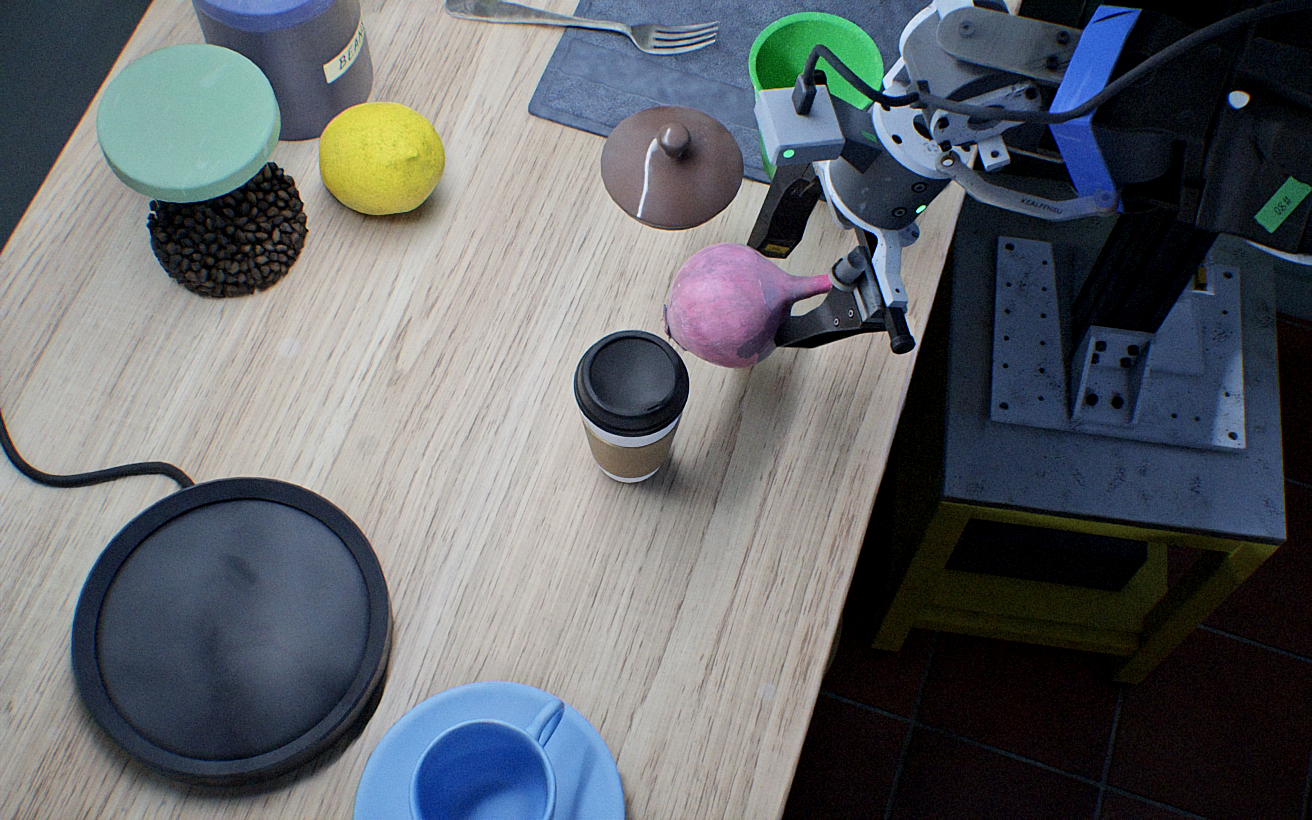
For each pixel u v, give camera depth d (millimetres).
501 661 938
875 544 1958
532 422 1006
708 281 900
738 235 1071
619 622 951
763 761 917
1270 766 1854
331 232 1061
